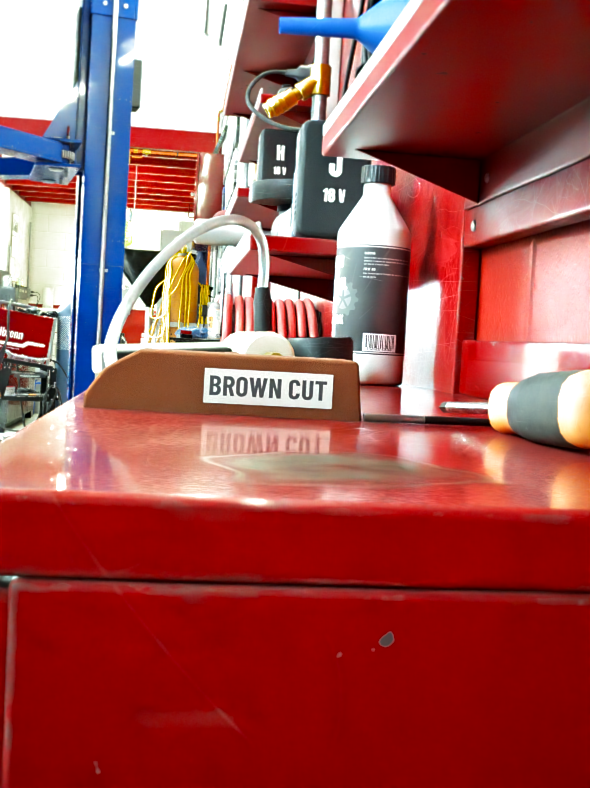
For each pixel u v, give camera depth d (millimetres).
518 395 401
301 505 225
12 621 218
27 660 219
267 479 256
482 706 232
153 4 7166
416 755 231
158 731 223
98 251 4338
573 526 232
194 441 337
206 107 7256
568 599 233
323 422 449
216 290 6942
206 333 5105
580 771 236
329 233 994
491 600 231
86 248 4321
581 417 355
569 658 234
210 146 7269
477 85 550
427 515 228
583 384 356
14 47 7070
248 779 227
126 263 7363
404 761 231
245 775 226
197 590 223
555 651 234
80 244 4330
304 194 989
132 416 422
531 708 234
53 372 6220
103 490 223
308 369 464
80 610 220
